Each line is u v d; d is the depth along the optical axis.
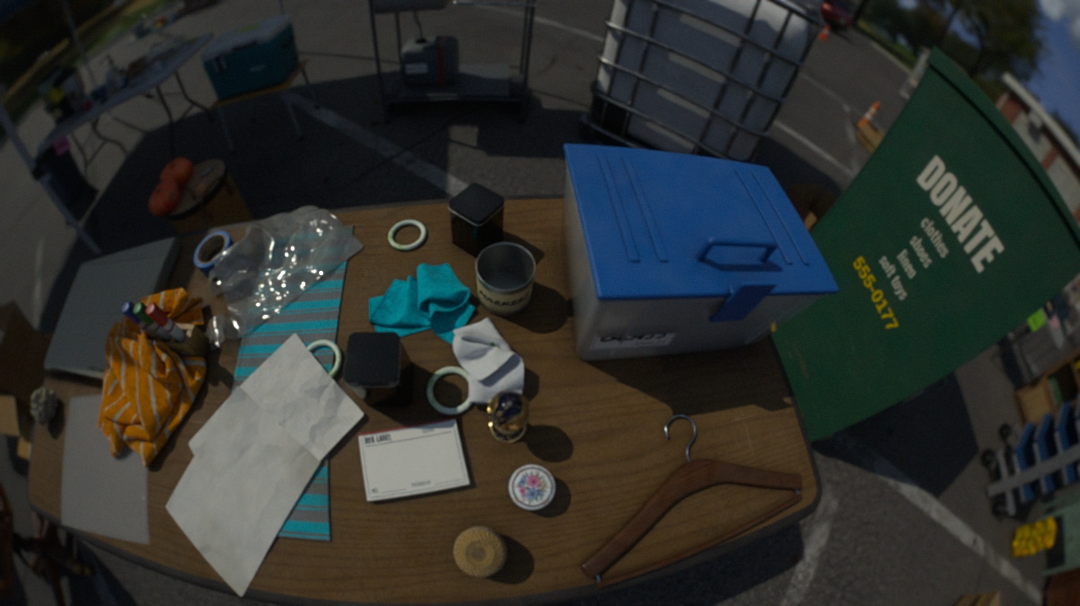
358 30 3.139
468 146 2.059
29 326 0.478
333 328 0.593
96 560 0.569
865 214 0.966
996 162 0.448
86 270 0.524
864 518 1.115
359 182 1.827
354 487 0.467
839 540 1.069
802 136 2.846
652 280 0.441
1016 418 1.419
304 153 1.937
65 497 0.275
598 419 0.568
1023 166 0.364
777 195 0.581
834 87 4.328
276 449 0.469
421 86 2.091
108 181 1.726
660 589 0.994
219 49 1.332
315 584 0.377
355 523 0.439
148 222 1.547
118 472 0.362
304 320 0.593
